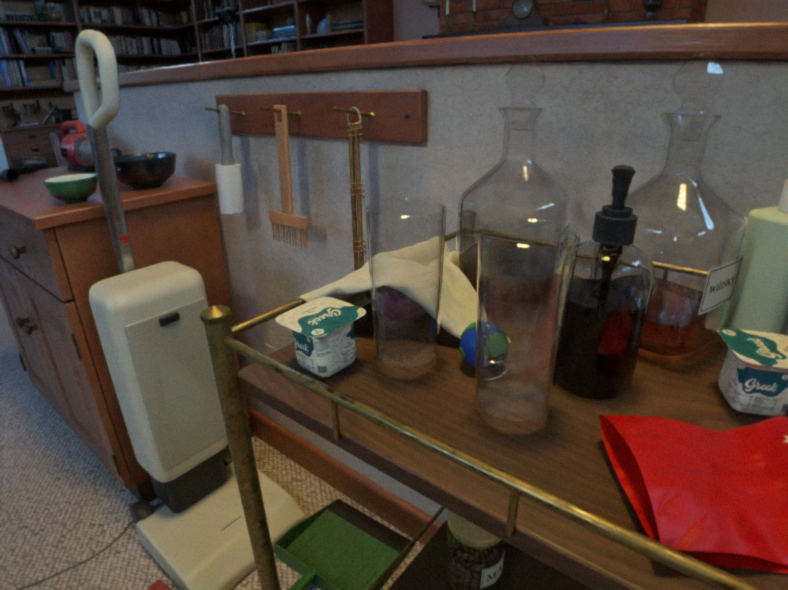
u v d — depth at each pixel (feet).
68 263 3.061
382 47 2.381
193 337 3.133
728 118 1.655
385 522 3.793
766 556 0.764
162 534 3.362
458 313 1.582
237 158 3.556
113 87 2.472
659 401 1.238
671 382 1.317
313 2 14.871
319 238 3.264
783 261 1.340
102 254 3.224
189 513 3.543
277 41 15.909
